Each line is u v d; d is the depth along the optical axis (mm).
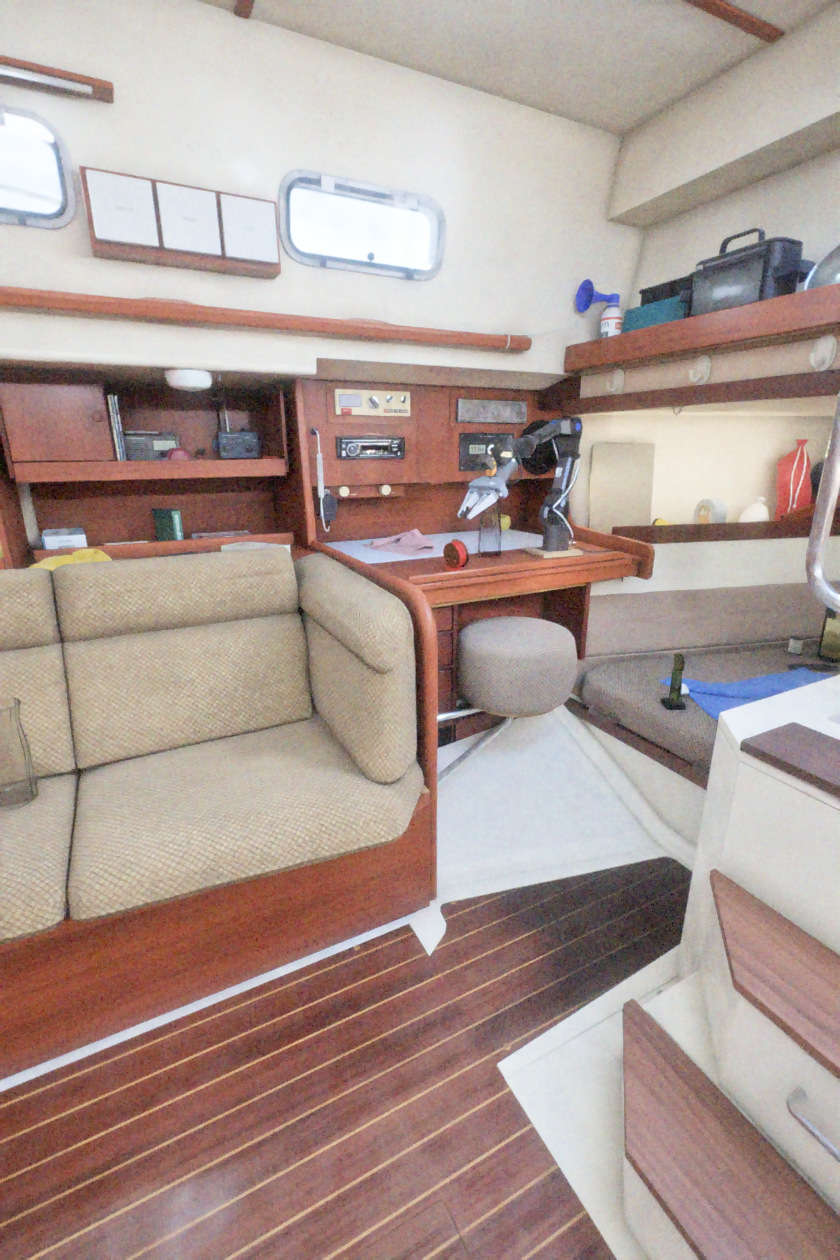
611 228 1801
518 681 1598
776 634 2129
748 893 928
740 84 1372
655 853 1567
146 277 1331
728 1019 837
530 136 1571
